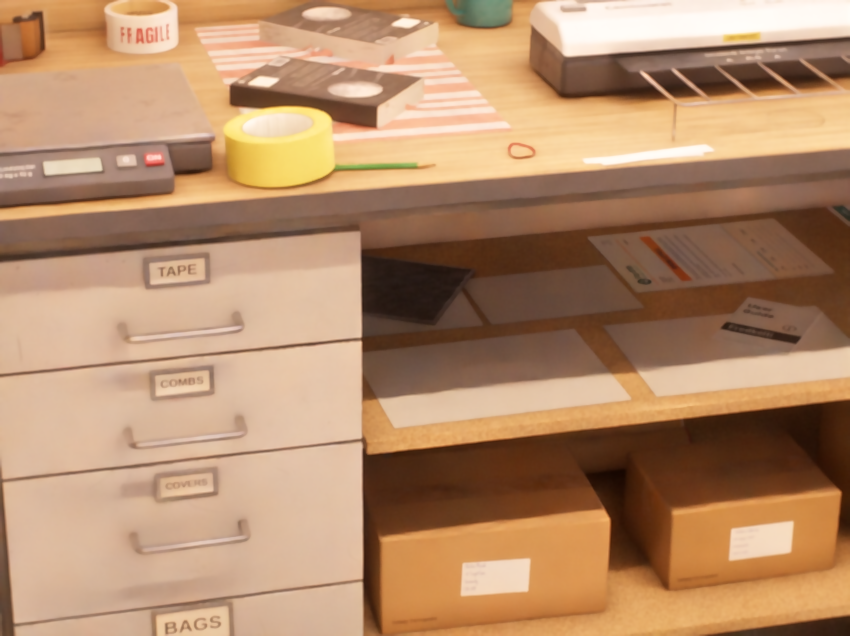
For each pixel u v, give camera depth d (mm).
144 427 2378
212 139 2308
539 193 2336
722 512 2776
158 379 2358
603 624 2731
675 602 2781
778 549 2823
